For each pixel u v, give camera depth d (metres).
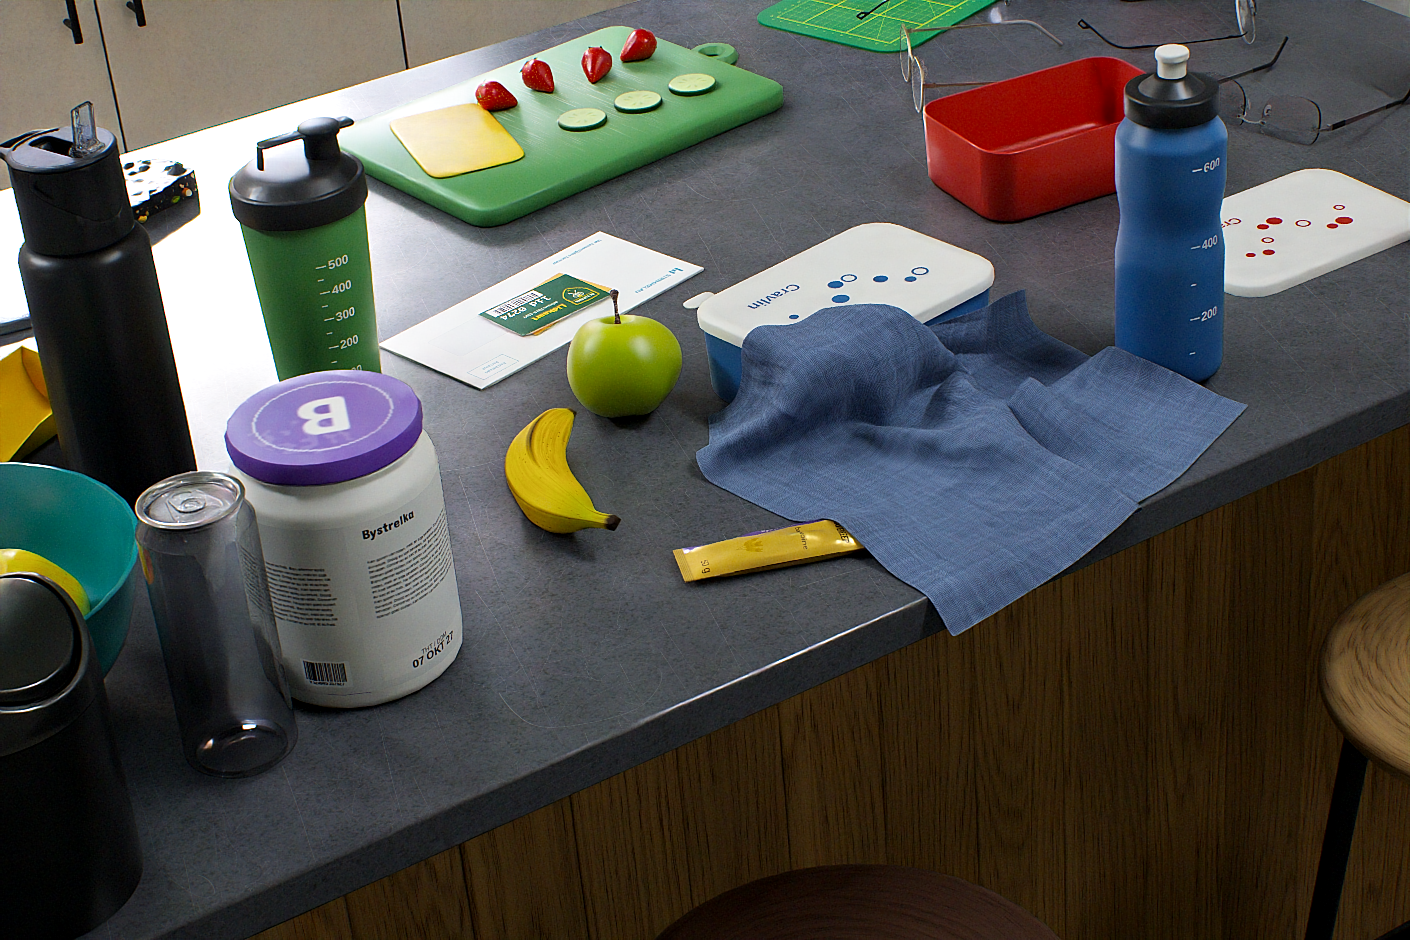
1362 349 1.831
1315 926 2.106
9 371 1.888
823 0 2.478
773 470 1.751
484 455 1.801
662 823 2.056
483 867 1.973
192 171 2.207
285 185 1.779
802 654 1.571
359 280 1.832
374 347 1.870
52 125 3.704
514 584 1.659
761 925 1.776
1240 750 2.419
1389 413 1.780
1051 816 2.310
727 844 2.104
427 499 1.521
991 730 2.221
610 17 2.491
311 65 3.885
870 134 2.211
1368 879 2.616
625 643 1.593
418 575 1.529
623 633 1.602
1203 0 2.409
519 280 2.022
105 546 1.609
